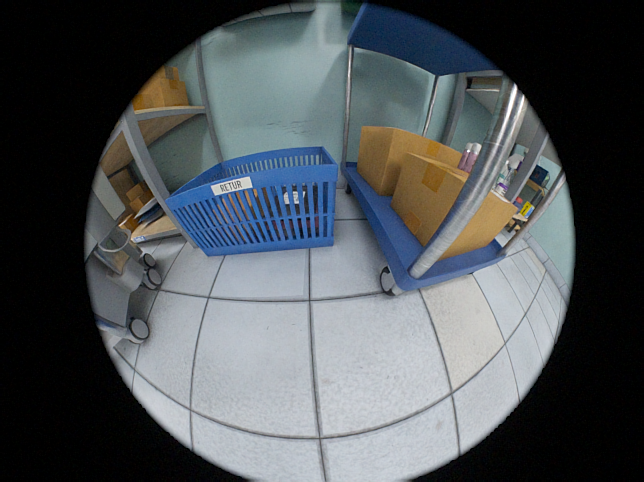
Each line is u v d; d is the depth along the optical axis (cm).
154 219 34.1
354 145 54.3
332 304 28.9
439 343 20.8
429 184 19.1
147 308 18.7
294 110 39.5
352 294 30.6
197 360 15.8
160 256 33.8
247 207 26.4
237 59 15.7
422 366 18.2
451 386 13.3
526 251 42.6
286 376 18.0
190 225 25.9
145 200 32.7
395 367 19.0
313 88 32.9
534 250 41.7
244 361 18.6
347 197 62.7
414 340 22.4
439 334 22.3
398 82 29.3
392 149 27.0
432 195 19.1
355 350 22.0
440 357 18.6
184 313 22.2
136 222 30.5
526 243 50.4
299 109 39.5
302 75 27.9
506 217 15.2
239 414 10.7
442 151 26.0
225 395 12.7
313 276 33.7
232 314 25.1
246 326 23.8
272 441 8.1
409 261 21.3
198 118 29.1
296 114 41.0
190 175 48.2
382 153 30.7
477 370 13.4
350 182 42.1
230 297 27.9
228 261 35.4
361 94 35.5
